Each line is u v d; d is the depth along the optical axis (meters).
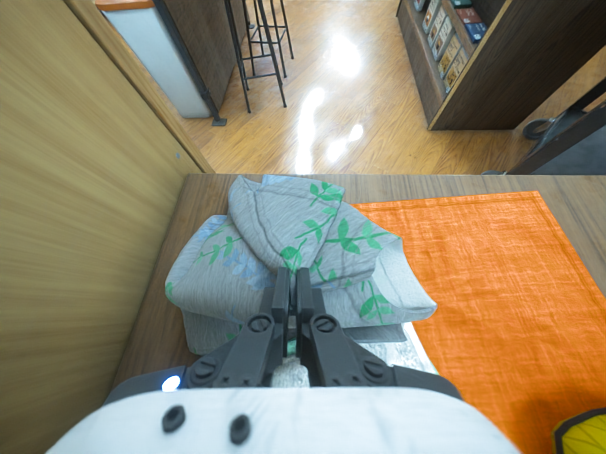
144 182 0.214
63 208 0.147
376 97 1.413
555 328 0.177
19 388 0.127
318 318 0.084
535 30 0.802
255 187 0.251
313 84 1.516
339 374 0.060
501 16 0.770
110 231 0.180
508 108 1.100
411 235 0.219
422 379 0.067
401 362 0.151
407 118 1.311
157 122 0.229
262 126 1.363
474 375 0.166
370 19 1.858
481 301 0.188
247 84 1.491
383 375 0.065
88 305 0.164
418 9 1.545
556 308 0.183
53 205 0.141
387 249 0.151
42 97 0.134
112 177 0.181
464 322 0.182
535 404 0.157
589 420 0.136
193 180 0.271
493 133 1.216
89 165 0.163
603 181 0.233
